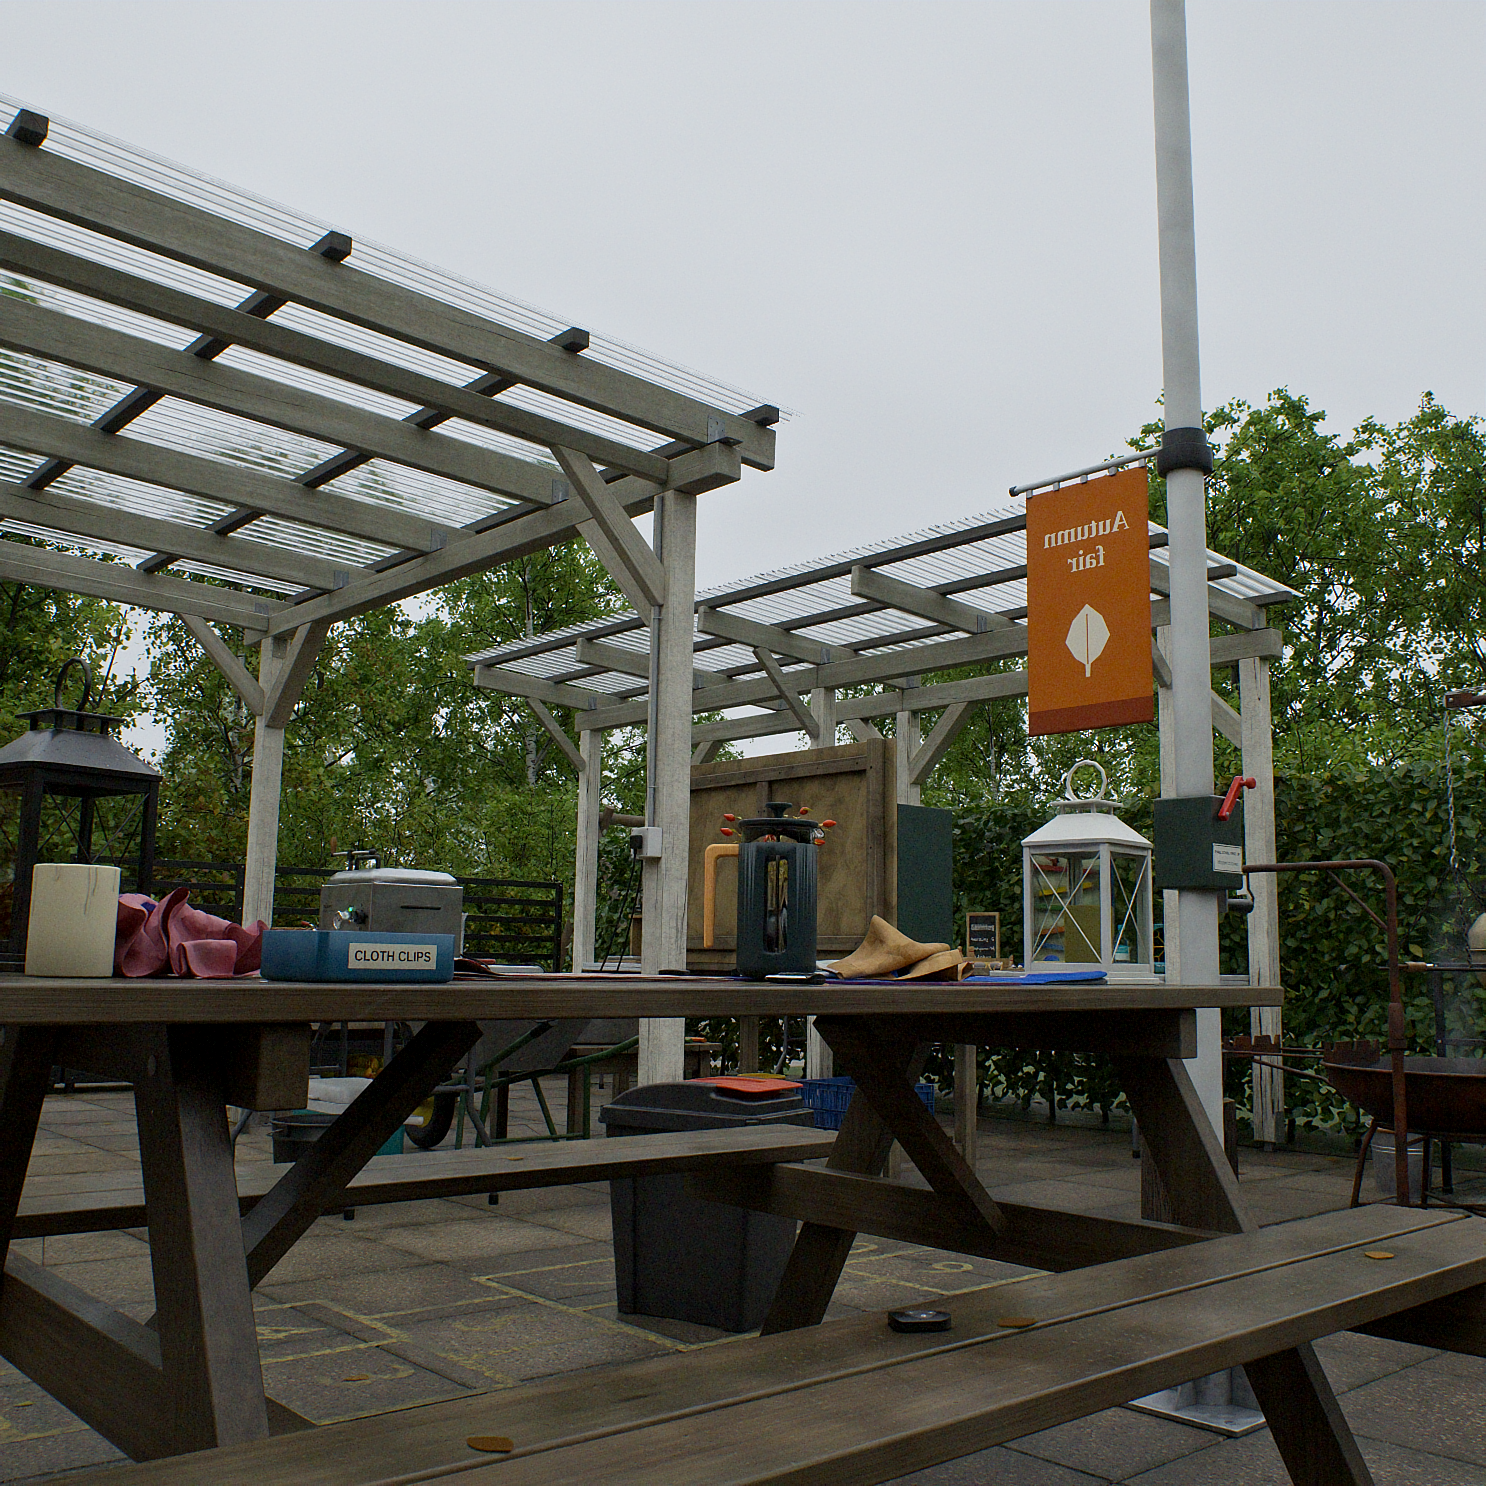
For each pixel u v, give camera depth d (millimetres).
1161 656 5942
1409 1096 3632
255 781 6377
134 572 6262
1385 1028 6003
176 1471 904
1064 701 2977
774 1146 2585
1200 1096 2611
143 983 1099
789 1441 990
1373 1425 2450
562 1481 905
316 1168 1505
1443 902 5953
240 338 3491
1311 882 6606
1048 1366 1186
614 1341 2937
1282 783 6452
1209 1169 2003
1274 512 28894
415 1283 3420
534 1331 3003
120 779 1533
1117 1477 2192
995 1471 2213
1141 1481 2174
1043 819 7412
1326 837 6260
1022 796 35192
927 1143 2105
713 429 4246
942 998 1665
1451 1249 1699
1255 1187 5133
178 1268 1117
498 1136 6091
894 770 4884
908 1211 2339
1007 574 6355
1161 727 5988
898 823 4870
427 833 22949
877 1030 2434
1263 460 24977
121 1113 6783
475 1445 964
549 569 30715
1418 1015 5919
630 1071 5904
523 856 24245
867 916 4834
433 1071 1584
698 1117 3103
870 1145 2477
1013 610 6947
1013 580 6389
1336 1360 2862
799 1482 942
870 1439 997
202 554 5653
